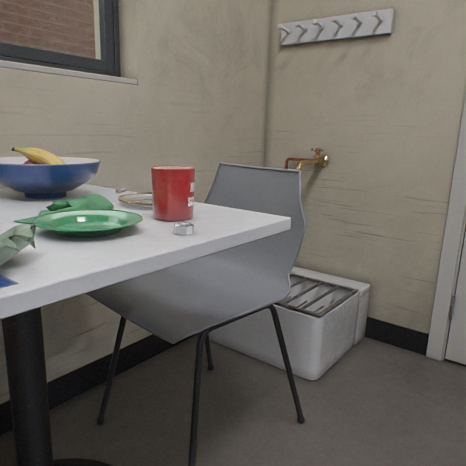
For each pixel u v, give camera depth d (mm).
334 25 1800
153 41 1482
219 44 1747
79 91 1295
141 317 1071
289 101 2008
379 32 1696
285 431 1331
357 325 1870
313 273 2031
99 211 770
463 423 1394
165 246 620
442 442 1304
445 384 1611
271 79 2046
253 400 1480
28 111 1185
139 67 1454
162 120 1574
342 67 1829
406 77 1683
